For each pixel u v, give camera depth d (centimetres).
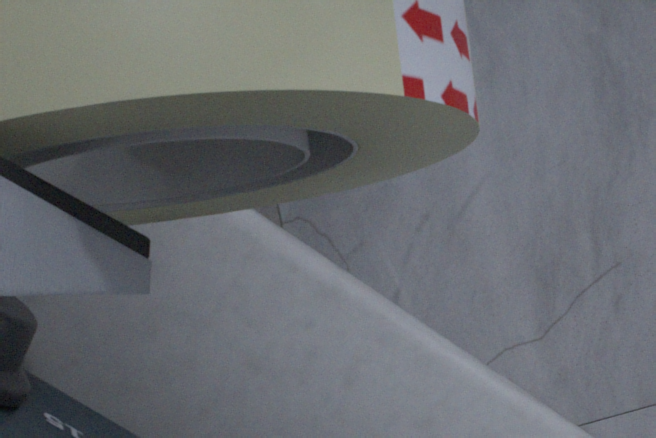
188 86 8.3
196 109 8.8
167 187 12.1
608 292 134.2
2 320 23.6
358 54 9.0
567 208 130.0
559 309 132.6
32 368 31.0
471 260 127.8
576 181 129.6
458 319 128.9
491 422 36.0
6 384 24.0
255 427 33.6
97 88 8.1
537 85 125.4
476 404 35.7
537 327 132.3
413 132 10.7
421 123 10.4
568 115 127.4
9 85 8.1
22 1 8.0
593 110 128.3
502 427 36.2
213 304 32.3
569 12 124.6
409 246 125.1
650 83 129.7
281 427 33.8
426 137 11.0
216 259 32.0
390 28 9.3
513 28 123.0
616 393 137.6
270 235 32.5
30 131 8.5
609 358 136.2
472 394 35.6
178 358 32.3
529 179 127.7
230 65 8.4
